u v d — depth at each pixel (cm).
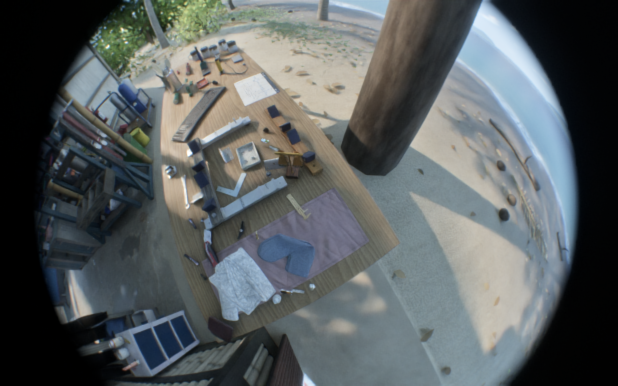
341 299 115.6
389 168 136.8
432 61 46.6
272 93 74.5
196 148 56.7
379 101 83.3
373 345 101.3
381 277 119.7
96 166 100.6
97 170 111.1
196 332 103.7
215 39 295.3
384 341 101.8
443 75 53.0
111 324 67.8
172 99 81.1
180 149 65.5
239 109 71.5
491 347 75.8
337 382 90.4
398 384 83.9
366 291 116.8
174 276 119.5
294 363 89.6
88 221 86.9
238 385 44.8
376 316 109.7
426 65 49.7
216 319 40.7
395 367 91.5
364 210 55.1
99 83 134.1
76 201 98.8
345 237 52.4
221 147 64.4
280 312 45.4
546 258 105.9
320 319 110.9
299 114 68.9
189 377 44.8
